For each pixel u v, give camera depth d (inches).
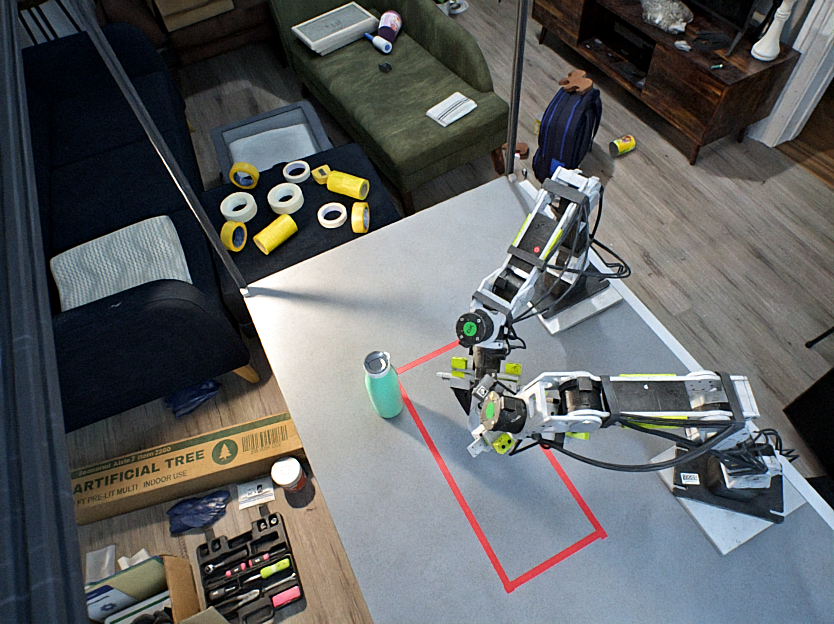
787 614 38.94
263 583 69.14
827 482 69.71
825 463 67.48
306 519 73.36
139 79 106.39
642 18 99.91
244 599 67.82
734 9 90.26
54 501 7.86
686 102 96.59
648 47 111.55
